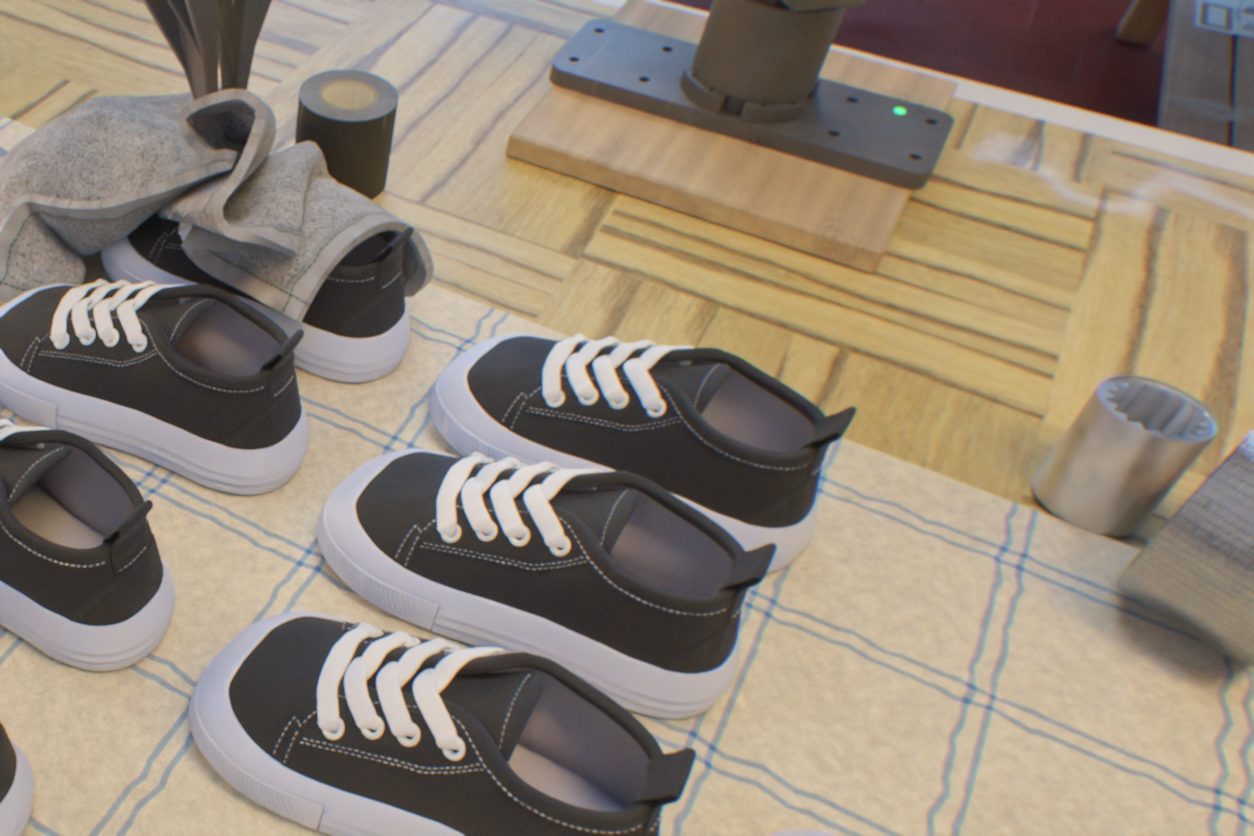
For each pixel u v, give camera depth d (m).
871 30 2.434
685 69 0.664
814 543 0.477
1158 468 0.456
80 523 0.468
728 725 0.422
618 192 0.644
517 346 0.506
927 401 0.536
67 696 0.431
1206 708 0.426
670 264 0.602
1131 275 0.595
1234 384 0.543
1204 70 1.926
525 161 0.662
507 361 0.498
